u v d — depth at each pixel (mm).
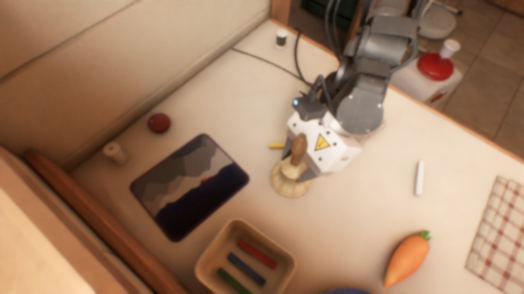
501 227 516
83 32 410
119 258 378
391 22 367
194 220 501
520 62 2037
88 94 472
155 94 599
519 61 2041
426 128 622
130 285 108
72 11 378
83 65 435
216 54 685
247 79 662
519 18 2279
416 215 527
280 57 701
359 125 367
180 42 568
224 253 475
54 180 421
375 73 372
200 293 449
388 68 378
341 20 2058
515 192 551
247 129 597
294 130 480
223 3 600
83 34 410
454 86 1507
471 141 612
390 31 364
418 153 591
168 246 479
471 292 469
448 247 502
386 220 520
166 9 495
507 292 468
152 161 552
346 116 366
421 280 474
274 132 597
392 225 516
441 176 568
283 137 593
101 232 390
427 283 472
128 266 379
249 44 717
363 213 524
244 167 556
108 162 546
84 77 448
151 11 474
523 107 1839
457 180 566
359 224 514
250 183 540
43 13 353
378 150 589
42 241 100
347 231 507
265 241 461
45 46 377
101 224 395
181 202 515
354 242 498
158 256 471
